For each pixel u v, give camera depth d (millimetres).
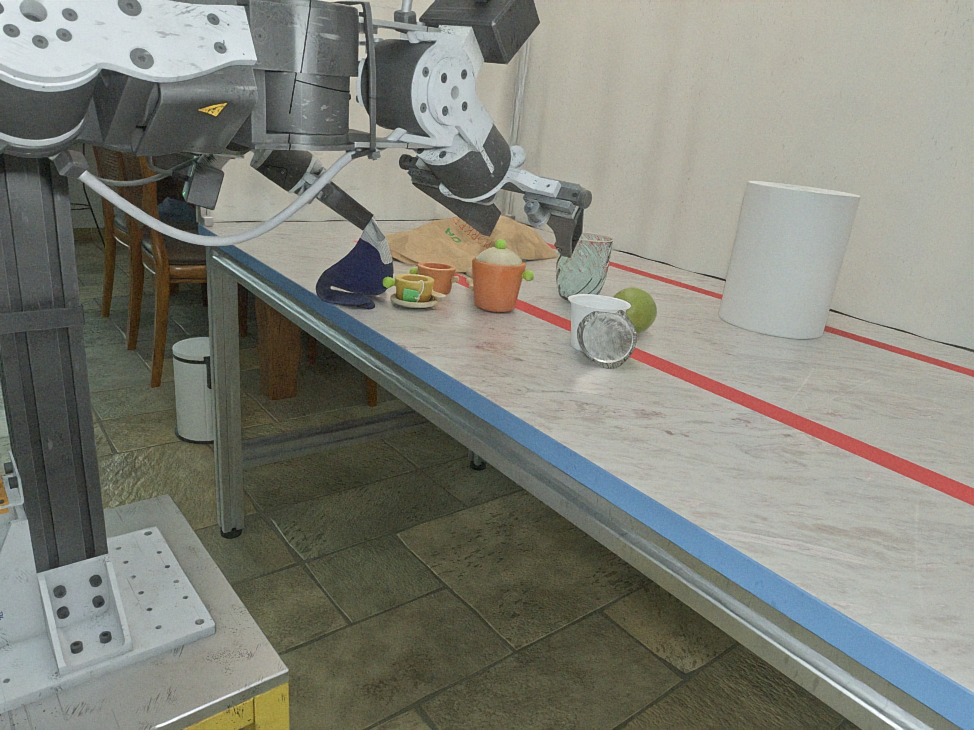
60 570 615
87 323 2871
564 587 1538
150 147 354
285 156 803
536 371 740
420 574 1531
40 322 544
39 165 518
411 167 570
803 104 1167
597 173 1564
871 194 1104
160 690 597
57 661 584
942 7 979
